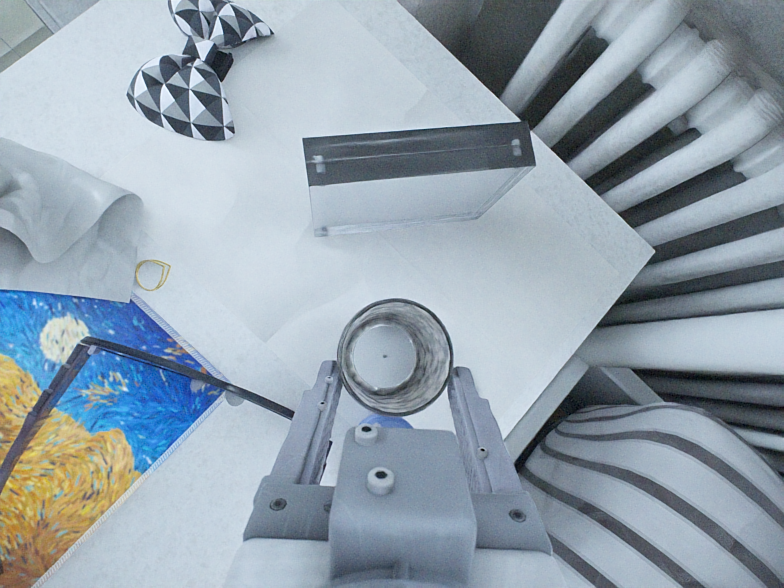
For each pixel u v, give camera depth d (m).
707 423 0.299
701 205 0.344
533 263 0.310
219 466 0.264
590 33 0.386
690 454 0.287
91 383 0.257
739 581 0.262
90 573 0.248
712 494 0.276
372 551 0.092
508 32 0.445
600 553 0.276
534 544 0.112
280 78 0.300
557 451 0.372
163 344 0.265
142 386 0.261
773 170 0.291
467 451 0.172
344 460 0.108
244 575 0.099
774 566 0.266
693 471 0.282
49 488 0.247
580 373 0.422
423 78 0.316
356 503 0.094
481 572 0.103
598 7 0.289
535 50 0.339
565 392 0.418
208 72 0.271
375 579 0.091
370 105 0.307
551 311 0.307
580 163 0.395
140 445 0.256
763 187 0.294
